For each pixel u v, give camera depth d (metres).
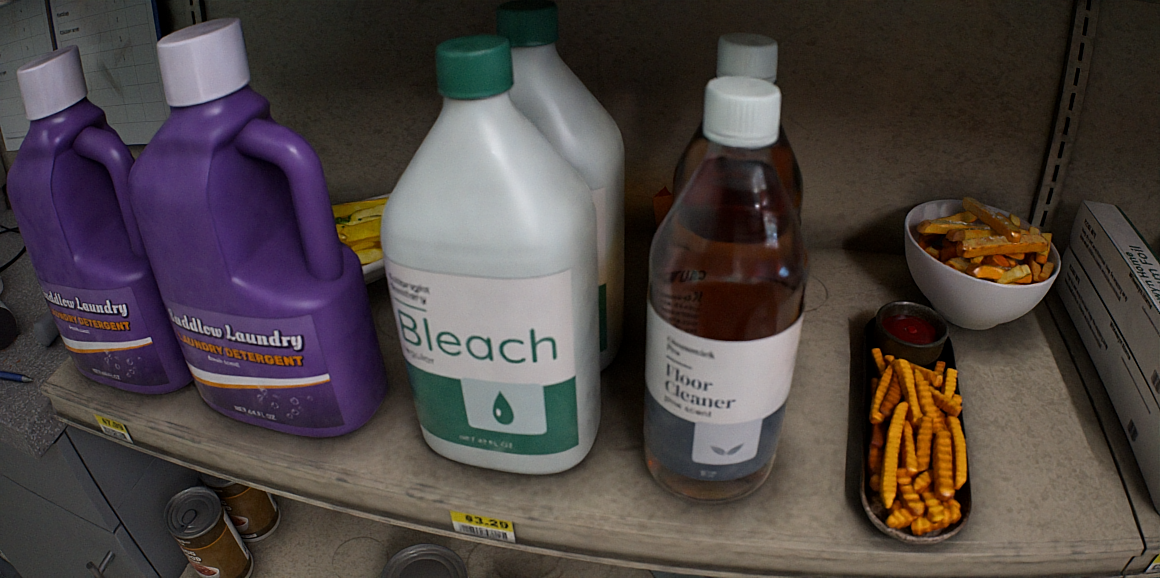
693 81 0.644
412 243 0.375
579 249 0.383
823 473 0.456
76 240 0.437
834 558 0.407
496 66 0.346
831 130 0.644
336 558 0.764
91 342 0.483
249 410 0.475
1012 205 0.643
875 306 0.614
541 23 0.425
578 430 0.447
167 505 0.677
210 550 0.669
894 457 0.429
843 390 0.524
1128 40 0.522
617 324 0.539
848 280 0.649
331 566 0.753
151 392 0.505
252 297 0.414
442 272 0.378
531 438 0.436
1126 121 0.564
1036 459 0.450
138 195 0.393
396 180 0.758
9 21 0.695
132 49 0.694
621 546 0.441
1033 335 0.572
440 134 0.363
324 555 0.766
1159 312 0.429
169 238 0.401
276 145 0.389
